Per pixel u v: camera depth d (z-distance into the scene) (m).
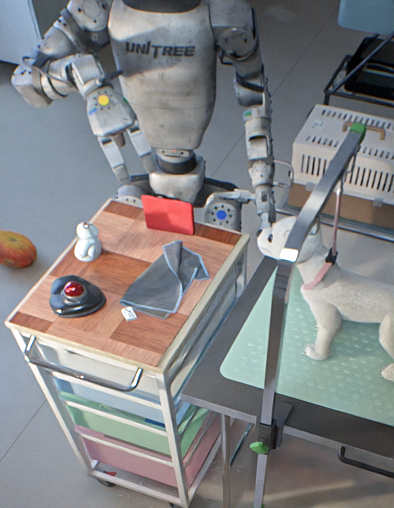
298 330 1.210
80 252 1.228
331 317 1.059
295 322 1.221
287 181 2.653
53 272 1.243
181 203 1.234
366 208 2.420
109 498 1.876
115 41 1.193
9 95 2.916
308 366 1.165
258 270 1.293
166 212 1.263
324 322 1.072
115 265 1.258
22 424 2.000
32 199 2.551
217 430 1.798
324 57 3.158
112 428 1.533
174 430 1.352
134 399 1.318
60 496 1.875
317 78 3.059
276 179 2.658
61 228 2.468
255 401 1.125
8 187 2.584
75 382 1.345
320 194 0.764
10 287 2.300
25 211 2.513
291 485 1.915
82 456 1.700
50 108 2.873
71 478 1.907
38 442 1.968
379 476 1.939
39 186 2.593
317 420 1.108
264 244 1.000
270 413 1.025
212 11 1.160
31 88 1.181
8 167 2.650
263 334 1.203
